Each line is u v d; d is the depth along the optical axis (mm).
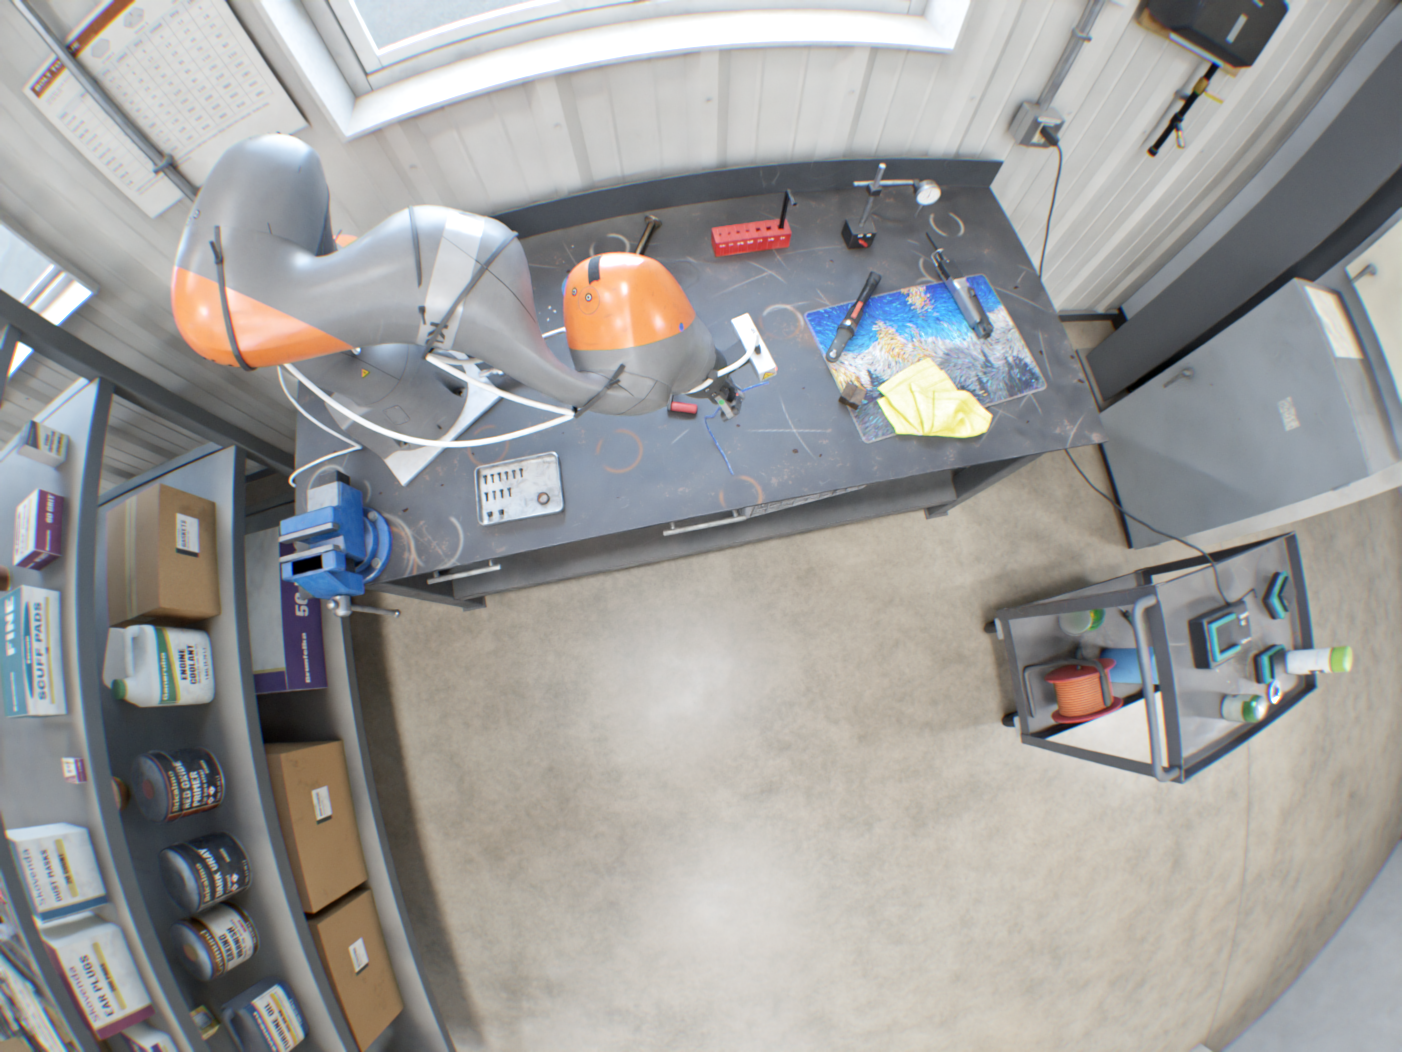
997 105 915
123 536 939
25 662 521
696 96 879
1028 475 1901
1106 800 1678
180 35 353
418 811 1776
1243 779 1629
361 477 1077
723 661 1833
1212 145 857
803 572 1873
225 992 925
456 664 1861
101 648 1101
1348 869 1373
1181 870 1587
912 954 1624
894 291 1103
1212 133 794
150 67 370
